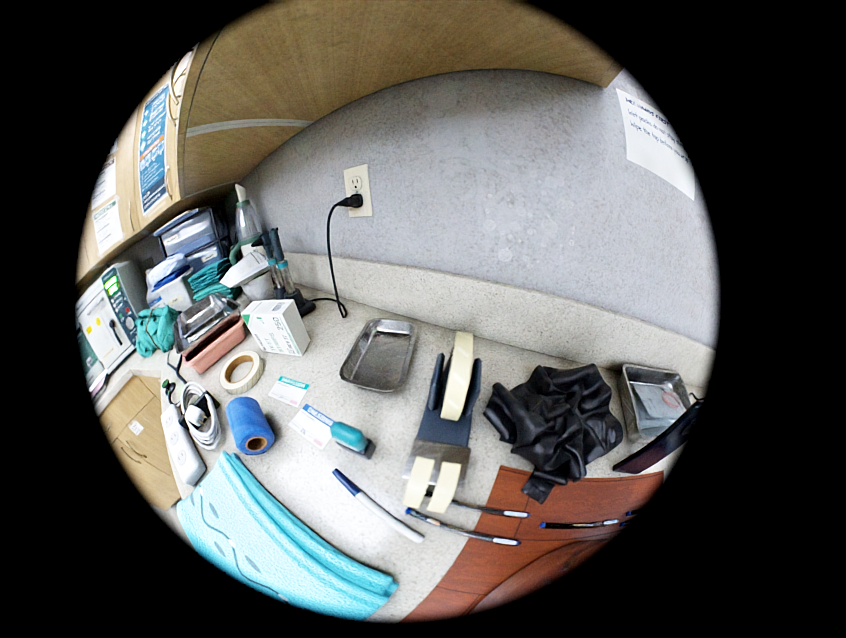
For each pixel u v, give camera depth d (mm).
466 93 177
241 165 428
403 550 86
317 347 385
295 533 83
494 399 234
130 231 250
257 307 330
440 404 240
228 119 153
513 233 266
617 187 126
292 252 612
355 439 165
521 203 236
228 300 437
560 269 245
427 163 278
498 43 66
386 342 388
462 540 89
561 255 234
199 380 274
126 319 246
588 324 231
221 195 711
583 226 192
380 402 273
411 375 314
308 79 144
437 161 269
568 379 209
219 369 314
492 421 209
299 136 365
